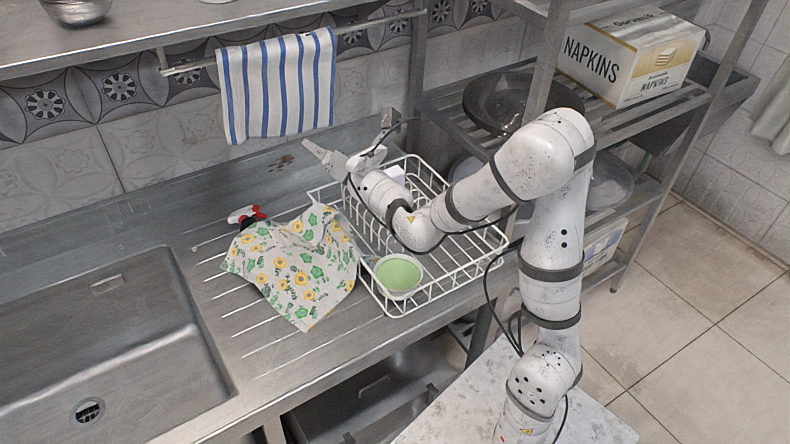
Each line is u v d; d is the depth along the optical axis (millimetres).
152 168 1344
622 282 2490
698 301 2423
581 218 723
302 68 1068
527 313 829
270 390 1067
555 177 627
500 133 1461
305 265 1259
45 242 1274
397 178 1319
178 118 1301
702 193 2853
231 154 1449
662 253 2637
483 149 1457
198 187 1421
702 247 2678
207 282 1263
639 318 2341
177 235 1372
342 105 1560
